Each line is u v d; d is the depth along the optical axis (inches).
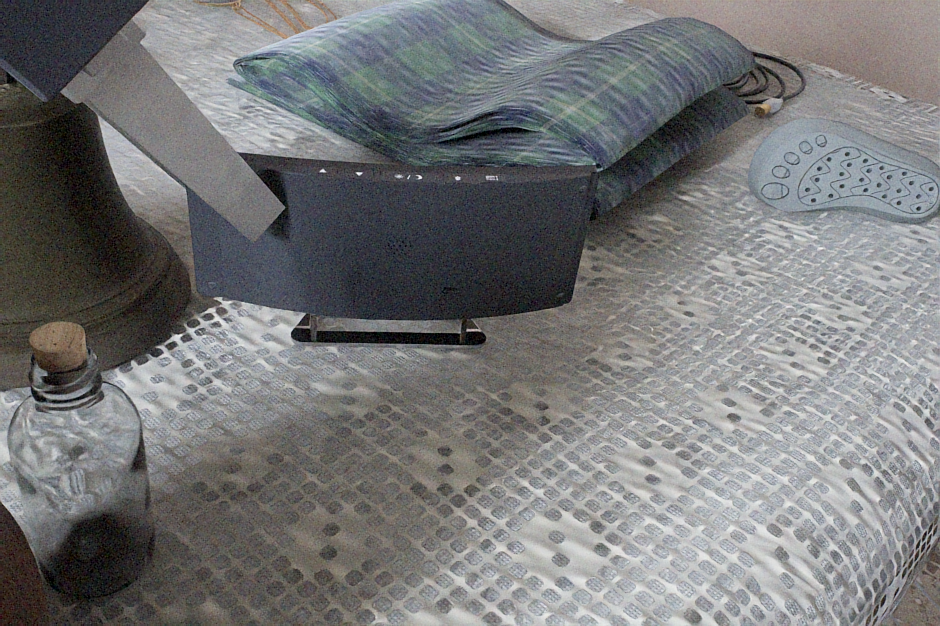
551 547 14.26
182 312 17.89
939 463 18.56
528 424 16.92
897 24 72.56
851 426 17.86
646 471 15.73
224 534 14.26
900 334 19.98
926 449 17.76
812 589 14.67
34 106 14.91
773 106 29.26
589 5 37.03
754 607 14.46
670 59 23.80
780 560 14.73
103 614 12.94
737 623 13.76
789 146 22.95
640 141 21.45
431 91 25.32
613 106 21.66
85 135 15.72
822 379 18.95
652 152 23.14
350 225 16.35
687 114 24.97
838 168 23.08
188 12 32.50
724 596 13.97
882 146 23.10
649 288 21.13
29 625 8.71
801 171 23.15
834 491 16.03
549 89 21.99
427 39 27.12
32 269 15.70
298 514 14.28
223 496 14.45
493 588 13.93
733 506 15.28
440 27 27.75
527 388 17.22
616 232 22.42
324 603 13.43
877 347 19.50
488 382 17.27
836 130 22.88
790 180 23.27
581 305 20.30
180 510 14.15
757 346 19.69
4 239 15.39
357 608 13.06
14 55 11.02
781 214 24.64
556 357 18.68
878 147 23.04
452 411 17.04
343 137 25.90
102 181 16.37
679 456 16.60
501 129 24.42
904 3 71.68
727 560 14.46
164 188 22.60
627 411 16.93
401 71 25.73
